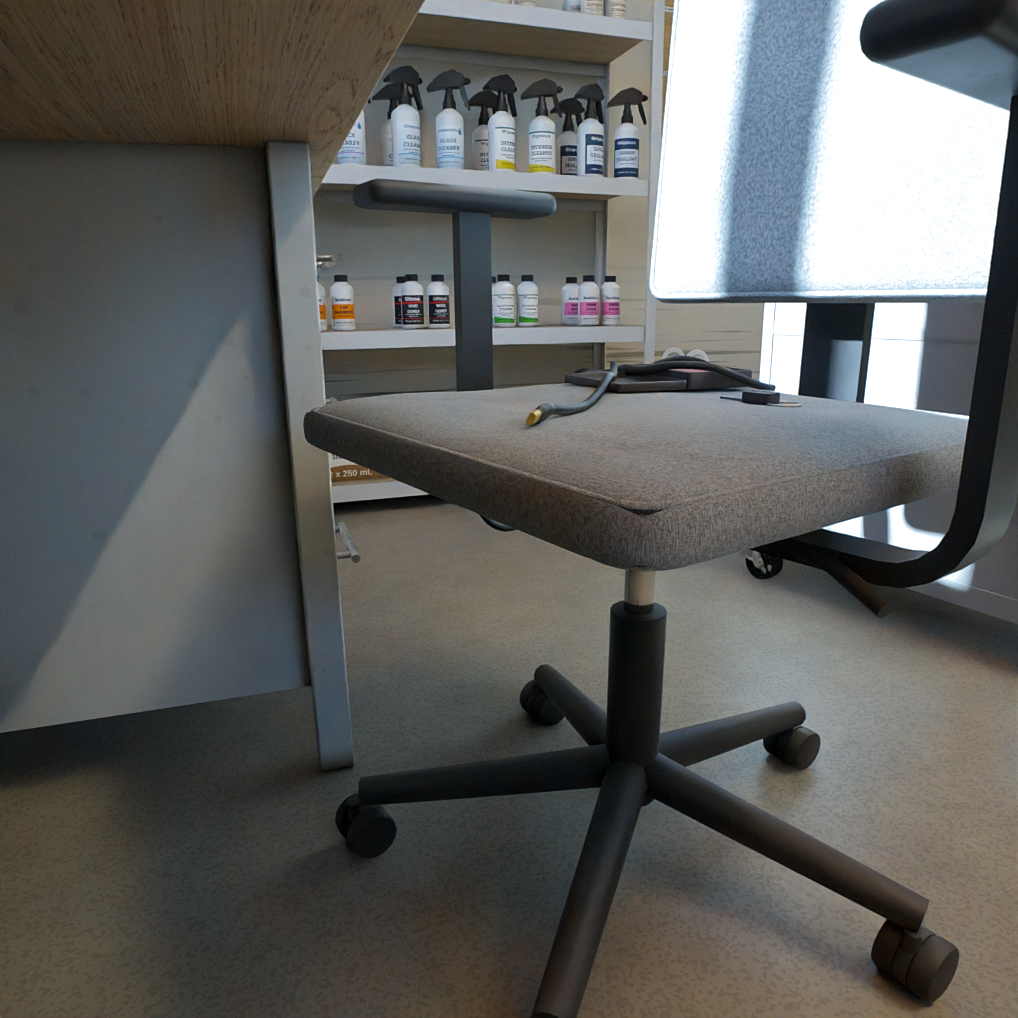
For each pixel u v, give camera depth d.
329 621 0.839
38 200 0.677
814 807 0.809
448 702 1.046
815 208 0.684
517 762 0.724
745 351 2.676
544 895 0.693
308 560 0.813
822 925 0.650
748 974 0.602
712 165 0.772
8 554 0.746
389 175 1.801
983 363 0.385
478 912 0.673
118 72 0.486
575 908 0.559
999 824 0.772
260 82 0.519
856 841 0.754
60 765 0.896
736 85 0.743
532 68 2.159
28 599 0.763
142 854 0.746
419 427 0.539
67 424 0.734
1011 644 1.193
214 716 1.010
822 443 0.437
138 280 0.723
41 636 0.776
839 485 0.405
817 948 0.626
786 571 1.548
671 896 0.689
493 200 0.783
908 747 0.917
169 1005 0.577
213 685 0.852
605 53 2.119
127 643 0.808
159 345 0.744
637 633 0.660
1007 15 0.269
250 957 0.624
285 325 0.744
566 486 0.376
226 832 0.780
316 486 0.795
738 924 0.654
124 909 0.674
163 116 0.600
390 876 0.718
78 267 0.703
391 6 0.392
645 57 2.285
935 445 0.484
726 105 0.754
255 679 0.867
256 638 0.855
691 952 0.626
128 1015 0.568
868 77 0.628
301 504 0.795
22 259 0.685
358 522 1.943
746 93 0.735
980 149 0.557
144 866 0.729
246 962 0.619
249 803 0.828
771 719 0.831
